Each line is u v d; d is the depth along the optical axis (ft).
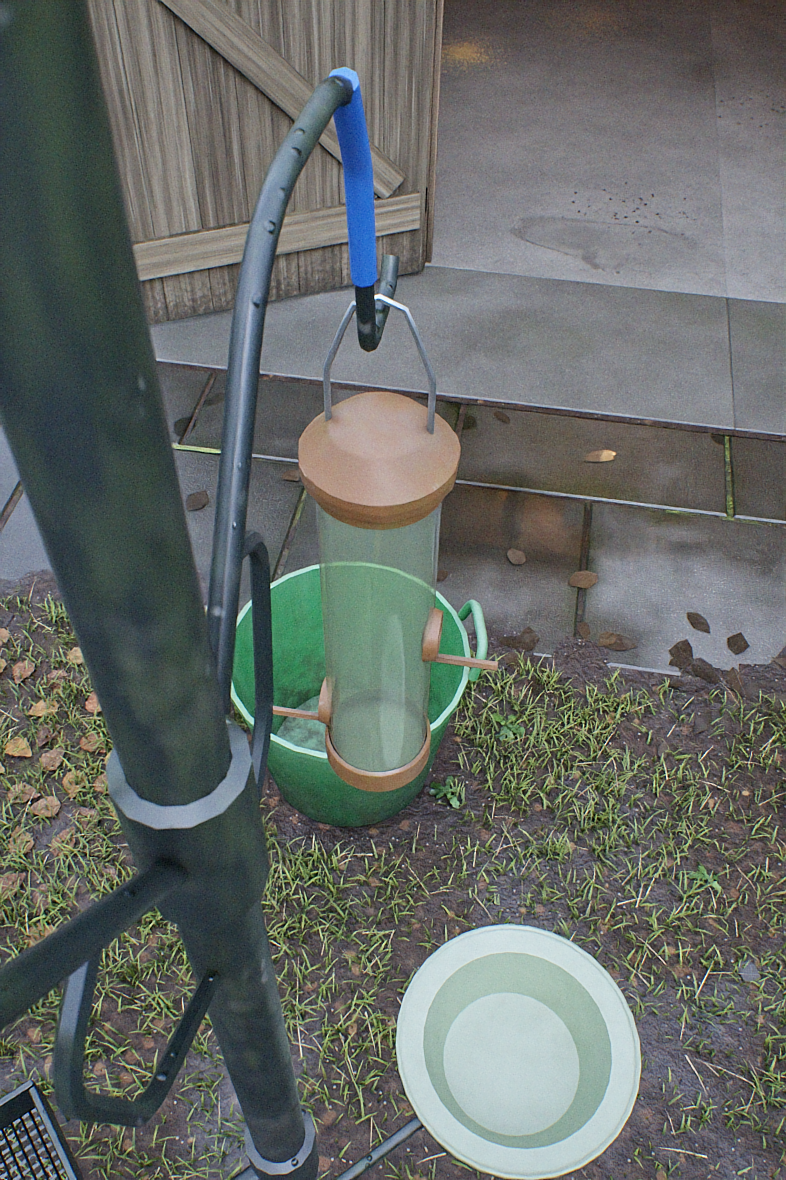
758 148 10.788
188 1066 4.986
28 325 0.458
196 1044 4.953
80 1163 4.715
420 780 5.705
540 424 7.992
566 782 6.001
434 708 5.960
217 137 7.687
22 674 6.422
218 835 0.804
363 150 1.148
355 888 5.572
